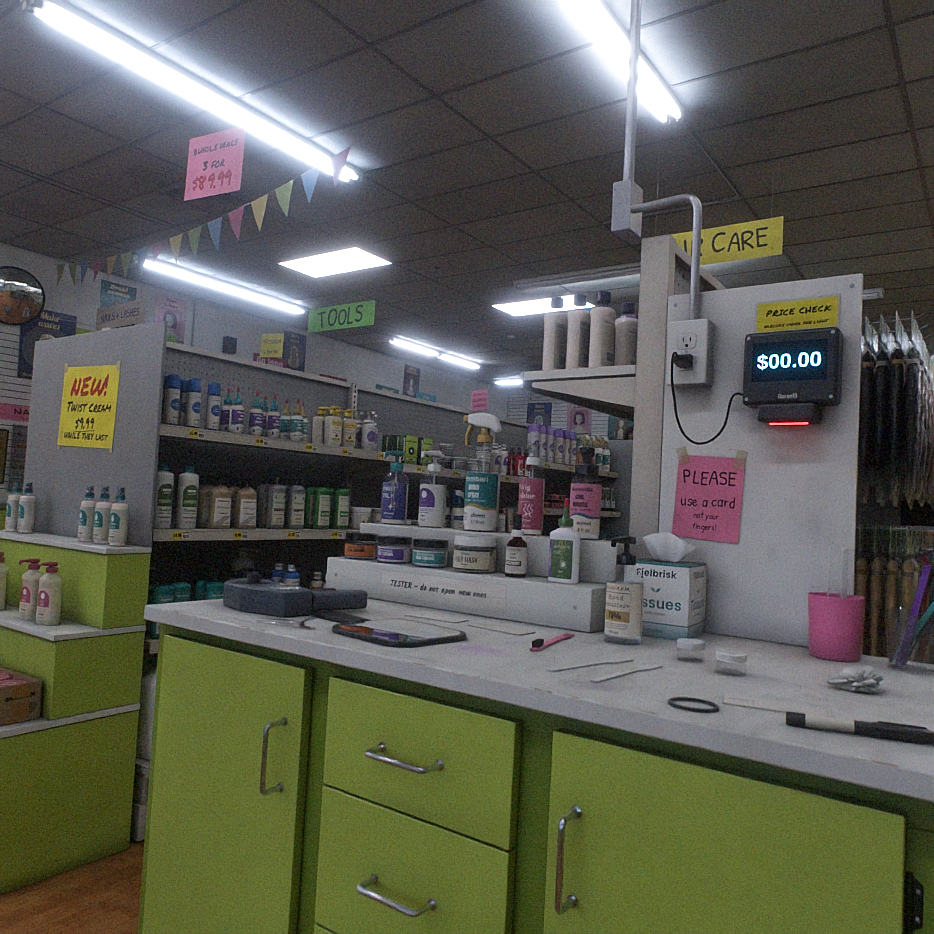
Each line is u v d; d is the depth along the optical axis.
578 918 0.828
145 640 2.381
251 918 1.124
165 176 6.144
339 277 8.735
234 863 1.154
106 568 2.228
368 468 3.539
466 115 4.928
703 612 1.320
